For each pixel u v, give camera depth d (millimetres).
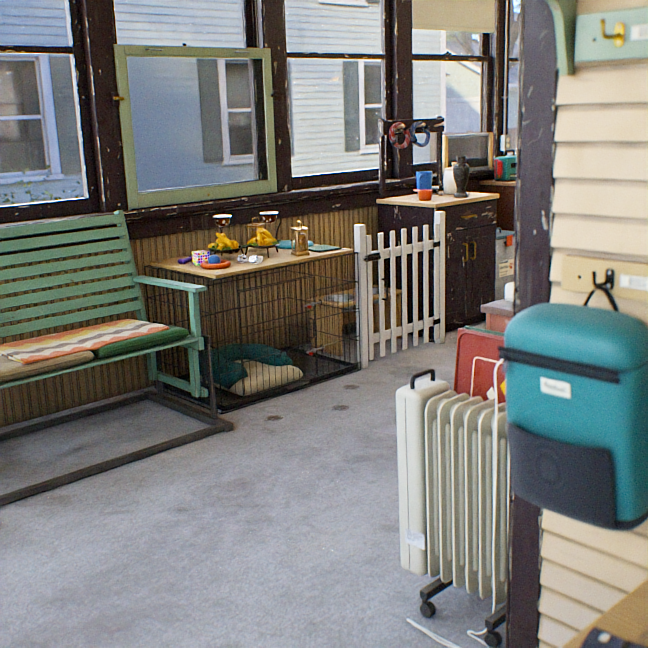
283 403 4124
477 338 2475
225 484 3250
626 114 1576
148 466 3440
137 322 3759
